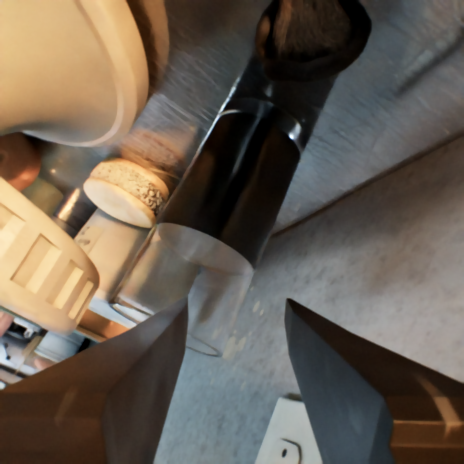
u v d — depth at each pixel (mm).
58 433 80
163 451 458
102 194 404
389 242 275
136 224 441
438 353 193
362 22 165
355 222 332
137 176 396
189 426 427
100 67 242
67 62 239
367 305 261
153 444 119
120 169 394
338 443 109
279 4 167
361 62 204
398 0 171
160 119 318
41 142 449
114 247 469
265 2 197
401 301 235
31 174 435
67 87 256
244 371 376
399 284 244
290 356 148
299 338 136
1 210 153
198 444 384
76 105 274
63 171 498
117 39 224
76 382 88
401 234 268
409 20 177
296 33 164
